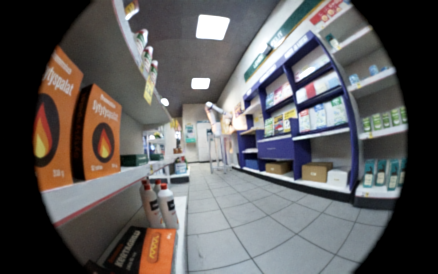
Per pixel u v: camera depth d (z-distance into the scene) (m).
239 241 0.469
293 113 1.179
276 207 0.773
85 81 0.172
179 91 4.150
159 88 3.633
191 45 2.037
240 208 0.878
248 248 0.400
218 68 3.064
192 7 1.038
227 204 0.986
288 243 0.354
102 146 0.142
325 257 0.139
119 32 0.107
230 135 2.864
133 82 0.320
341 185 0.497
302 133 1.010
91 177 0.098
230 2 0.987
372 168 0.234
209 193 1.322
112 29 0.086
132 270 0.094
